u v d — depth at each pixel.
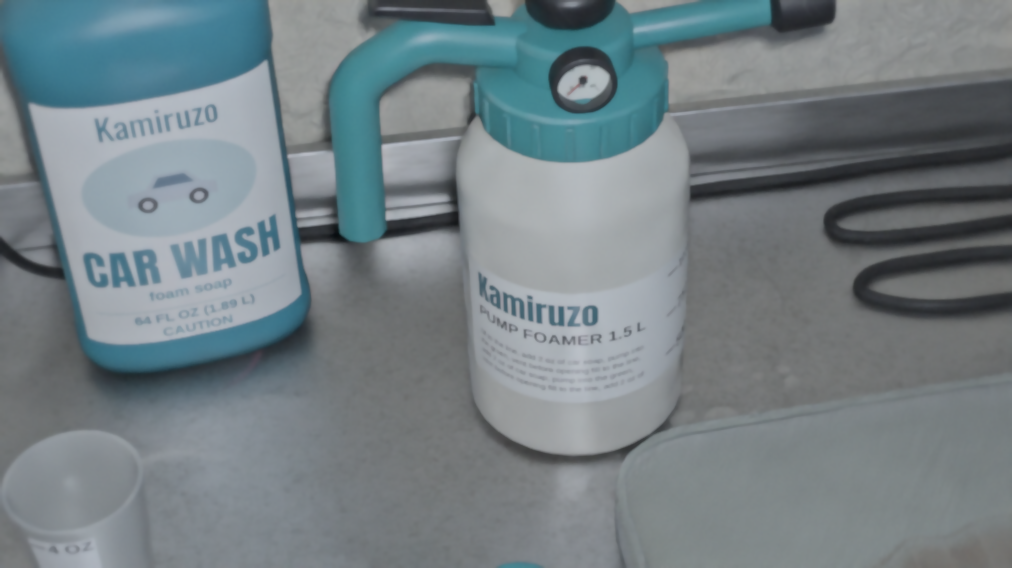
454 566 0.919
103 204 0.947
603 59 0.827
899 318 1.047
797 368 1.019
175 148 0.934
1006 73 1.140
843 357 1.024
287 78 1.095
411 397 1.012
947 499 0.868
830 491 0.878
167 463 0.981
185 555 0.931
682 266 0.928
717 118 1.128
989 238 1.098
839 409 0.935
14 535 0.946
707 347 1.034
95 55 0.887
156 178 0.942
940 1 1.122
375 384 1.021
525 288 0.897
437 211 1.137
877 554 0.845
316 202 1.129
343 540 0.935
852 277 1.075
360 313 1.067
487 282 0.913
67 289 1.093
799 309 1.056
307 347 1.047
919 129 1.155
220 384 1.026
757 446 0.906
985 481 0.875
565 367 0.925
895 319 1.046
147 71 0.899
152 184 0.944
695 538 0.862
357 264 1.101
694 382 1.013
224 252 0.986
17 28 0.888
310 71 1.094
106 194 0.943
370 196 0.896
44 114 0.912
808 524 0.862
